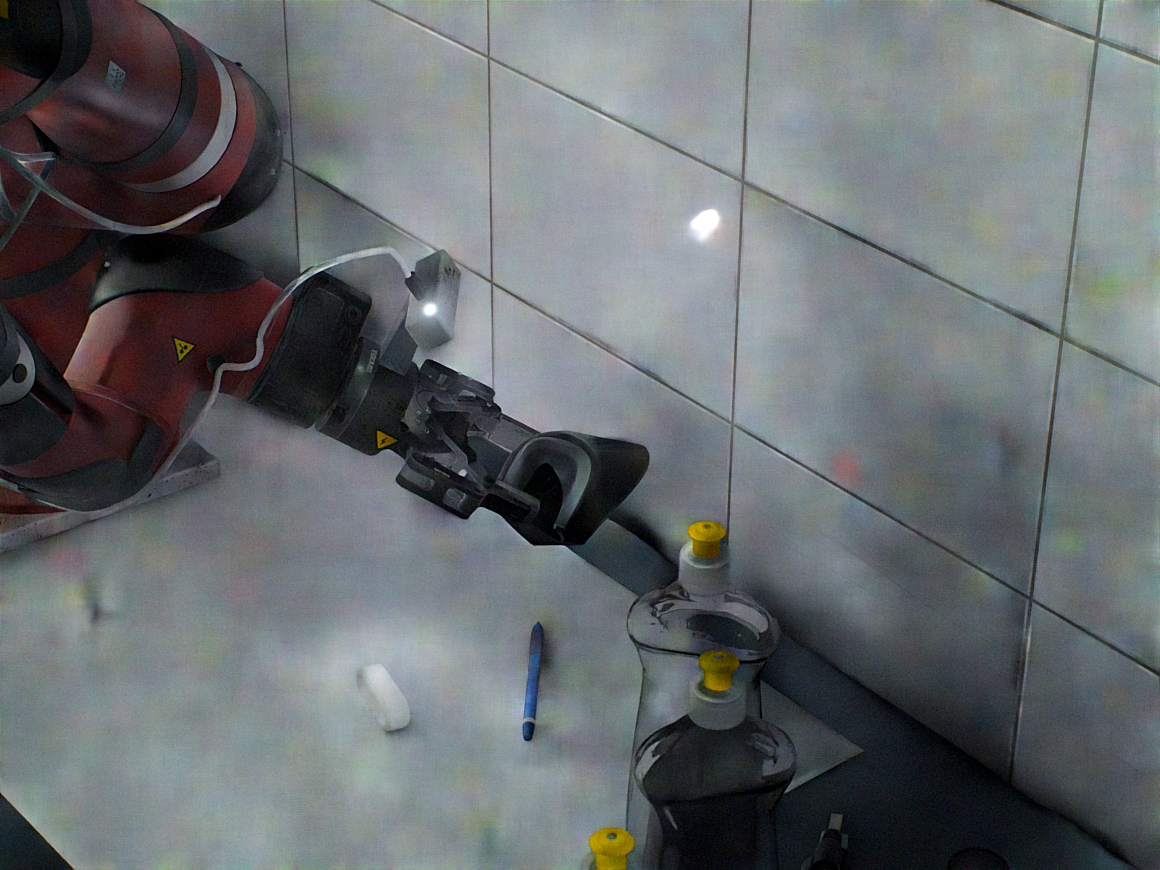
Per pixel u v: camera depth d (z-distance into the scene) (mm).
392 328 1762
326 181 2247
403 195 2151
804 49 1687
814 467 1823
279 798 1652
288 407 1749
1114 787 1678
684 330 1894
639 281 1920
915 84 1613
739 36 1735
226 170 1650
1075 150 1523
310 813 1639
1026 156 1556
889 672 1830
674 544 1996
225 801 1650
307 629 1822
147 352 1690
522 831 1625
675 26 1787
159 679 1766
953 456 1699
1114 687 1647
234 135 1632
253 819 1634
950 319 1658
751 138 1760
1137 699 1633
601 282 1960
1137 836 1675
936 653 1780
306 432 2066
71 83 1397
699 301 1868
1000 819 1647
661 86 1822
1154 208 1488
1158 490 1558
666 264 1886
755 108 1746
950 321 1659
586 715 1733
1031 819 1647
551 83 1928
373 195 2190
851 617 1845
